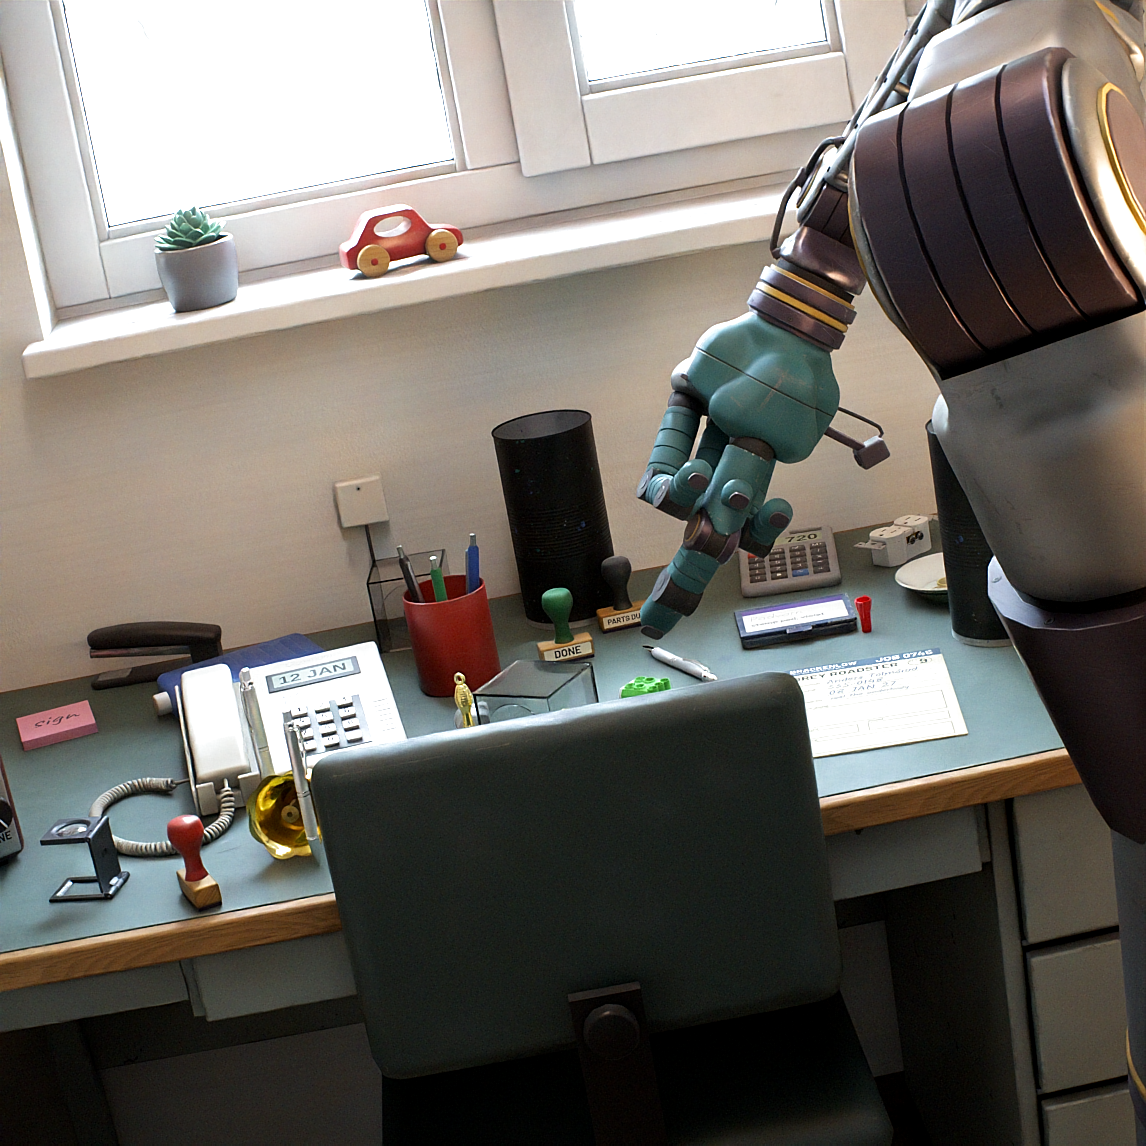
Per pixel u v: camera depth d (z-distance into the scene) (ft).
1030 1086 6.769
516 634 8.029
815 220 6.302
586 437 7.876
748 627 7.567
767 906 6.109
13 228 7.961
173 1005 8.622
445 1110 6.965
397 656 8.023
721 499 6.260
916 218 3.574
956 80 3.839
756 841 6.054
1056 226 3.481
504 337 8.225
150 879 6.593
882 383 8.391
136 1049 8.661
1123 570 3.694
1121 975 6.632
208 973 6.377
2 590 8.321
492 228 8.471
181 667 8.214
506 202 8.435
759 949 6.143
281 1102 8.993
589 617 7.988
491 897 6.046
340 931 6.375
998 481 3.719
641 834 6.025
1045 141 3.468
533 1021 6.157
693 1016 6.192
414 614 7.516
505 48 8.217
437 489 8.358
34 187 8.266
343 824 5.961
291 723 6.350
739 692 5.959
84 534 8.290
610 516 8.443
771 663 7.367
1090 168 3.469
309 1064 8.956
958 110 3.581
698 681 7.329
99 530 8.291
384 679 7.360
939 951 7.728
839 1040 6.973
